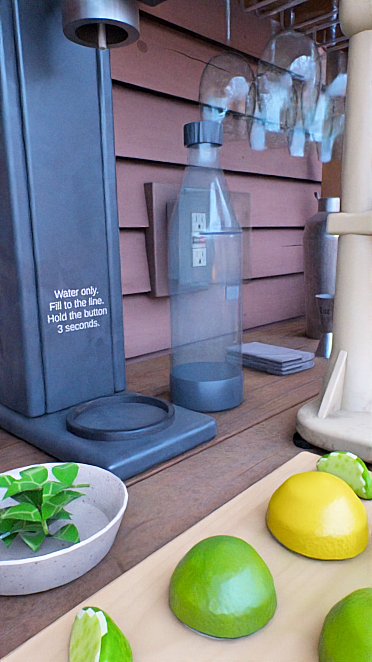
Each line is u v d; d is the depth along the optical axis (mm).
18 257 426
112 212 490
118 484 322
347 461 337
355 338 448
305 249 856
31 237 433
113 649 189
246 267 975
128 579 251
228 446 440
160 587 244
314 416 438
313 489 273
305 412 448
